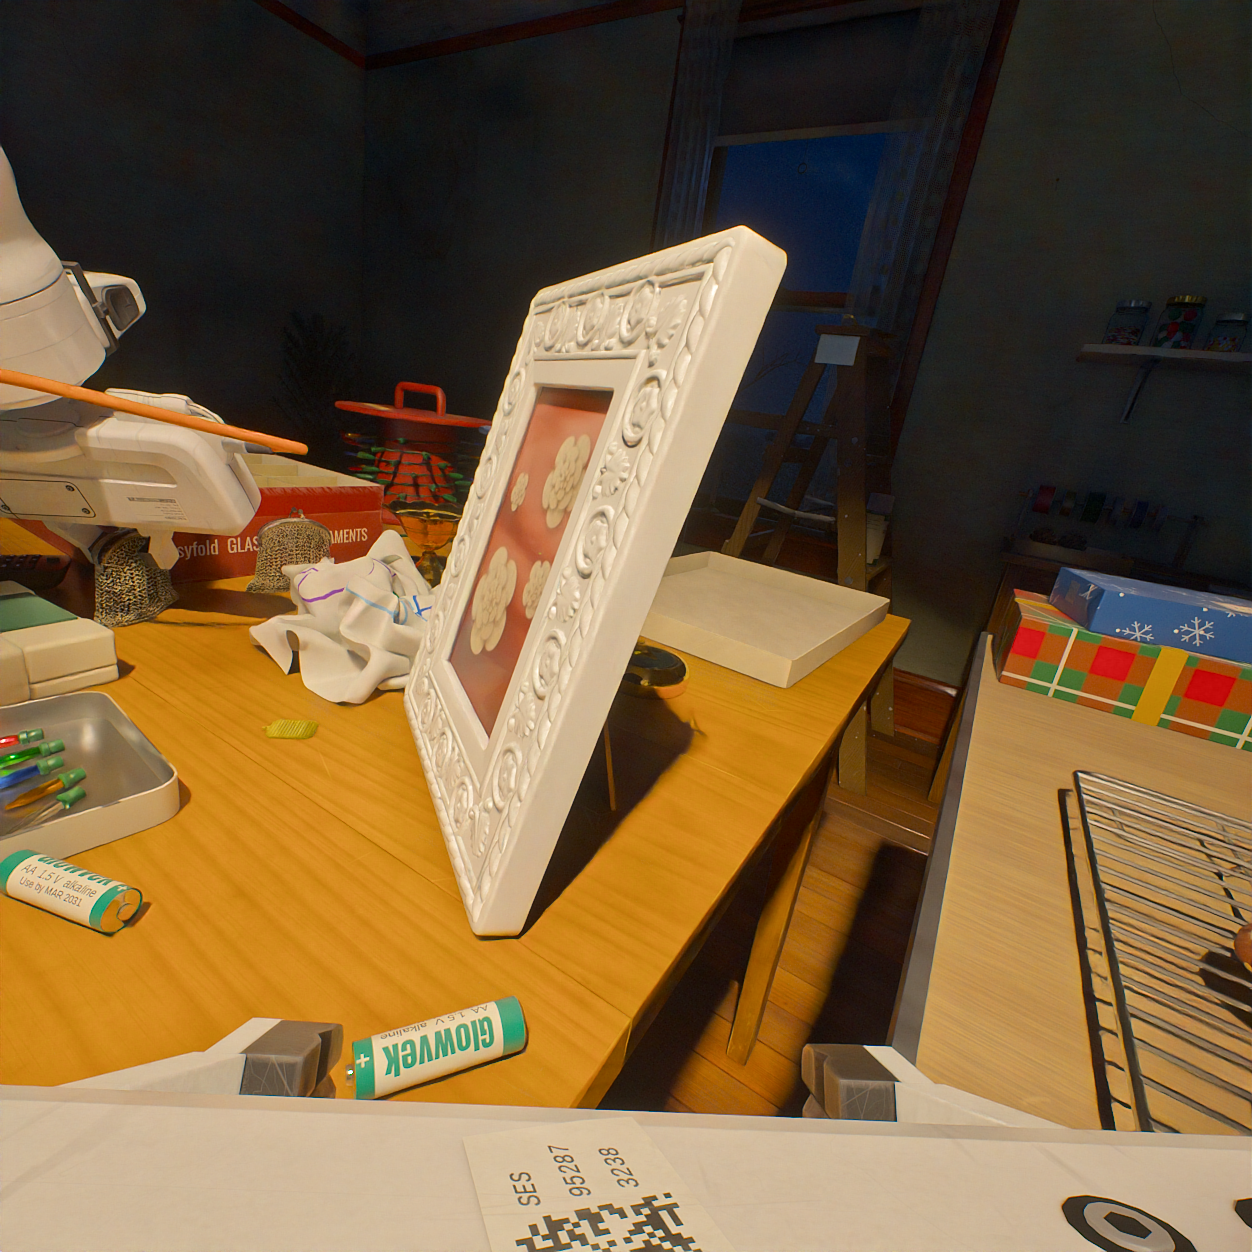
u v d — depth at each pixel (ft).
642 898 0.866
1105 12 5.329
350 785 1.012
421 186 9.527
